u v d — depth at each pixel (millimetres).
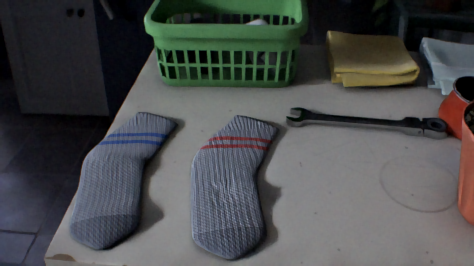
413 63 689
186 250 432
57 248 420
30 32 1881
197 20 705
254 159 536
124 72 992
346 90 679
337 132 595
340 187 515
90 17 1867
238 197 480
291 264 428
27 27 1869
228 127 580
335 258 436
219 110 620
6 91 2233
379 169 543
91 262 412
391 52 738
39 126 2006
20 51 1928
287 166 537
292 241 450
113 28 942
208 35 611
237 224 453
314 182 518
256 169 525
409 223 477
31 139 1929
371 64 697
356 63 696
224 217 461
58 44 1914
